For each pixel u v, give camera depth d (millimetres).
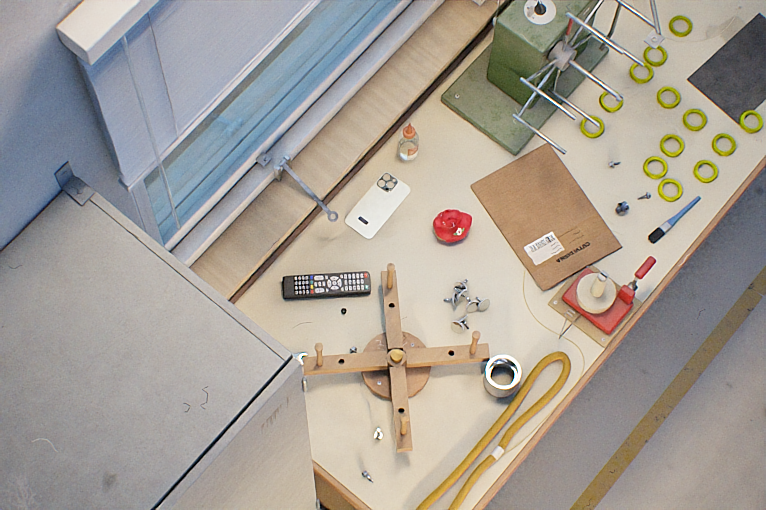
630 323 3269
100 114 2148
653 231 3338
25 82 1989
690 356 4191
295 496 2791
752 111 3447
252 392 2159
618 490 4051
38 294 2208
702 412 4133
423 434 3171
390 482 3132
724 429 4117
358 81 3294
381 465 3145
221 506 2348
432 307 3274
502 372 3223
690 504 4040
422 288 3290
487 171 3394
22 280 2215
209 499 2253
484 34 3523
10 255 2229
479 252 3323
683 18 3538
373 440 3164
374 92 3325
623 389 4154
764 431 4117
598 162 3407
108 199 2440
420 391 3205
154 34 2106
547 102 3435
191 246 3146
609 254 3326
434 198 3368
